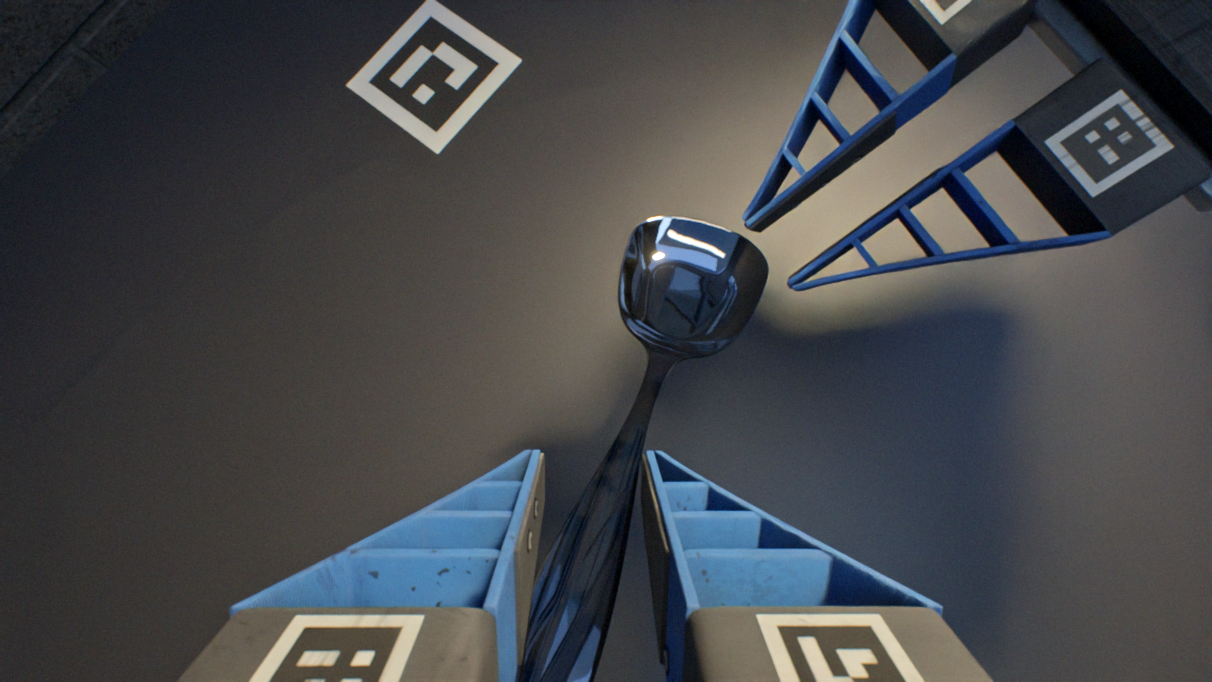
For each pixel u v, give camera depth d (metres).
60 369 0.413
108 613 0.376
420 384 0.394
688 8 0.441
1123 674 0.331
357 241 0.419
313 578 0.094
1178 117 0.143
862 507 0.358
